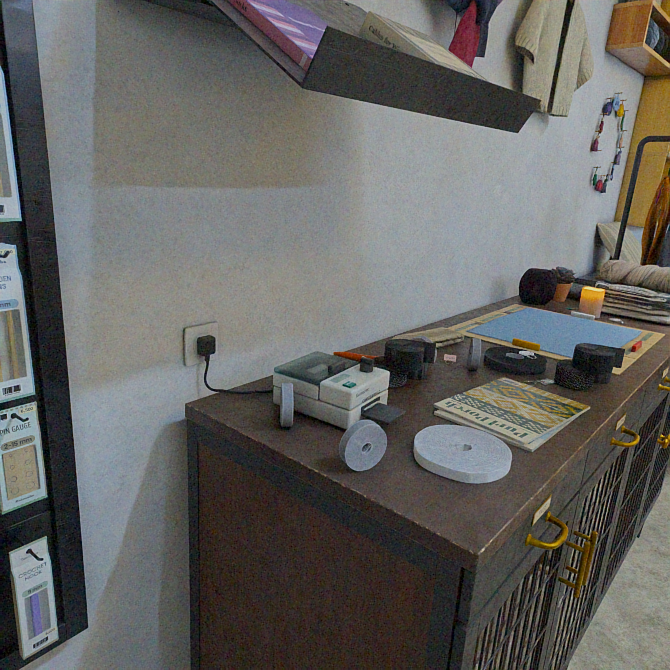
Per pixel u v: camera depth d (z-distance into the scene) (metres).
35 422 0.859
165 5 0.920
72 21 0.855
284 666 1.082
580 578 1.151
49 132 0.865
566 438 1.077
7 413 0.825
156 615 1.277
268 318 1.326
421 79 0.795
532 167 2.304
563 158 2.545
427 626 0.823
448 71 0.823
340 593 0.936
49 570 0.930
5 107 0.715
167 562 1.264
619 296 2.083
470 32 1.493
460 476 0.899
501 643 0.943
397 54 0.724
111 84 0.920
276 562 1.037
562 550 1.150
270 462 0.981
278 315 1.350
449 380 1.341
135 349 1.069
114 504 1.117
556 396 1.251
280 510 1.000
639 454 1.711
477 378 1.366
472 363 1.384
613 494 1.496
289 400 1.011
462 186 1.895
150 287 1.062
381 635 0.890
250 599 1.117
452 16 1.614
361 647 0.926
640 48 2.548
